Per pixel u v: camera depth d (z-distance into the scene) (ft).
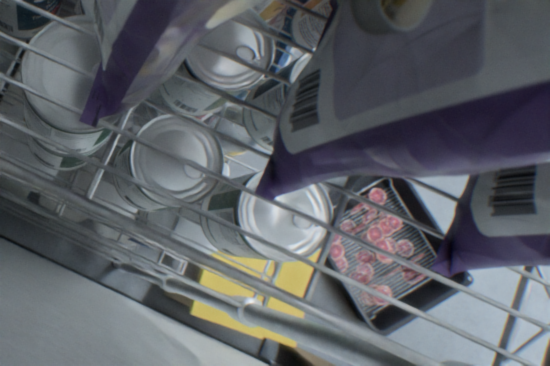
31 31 2.069
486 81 0.501
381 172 0.700
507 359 0.993
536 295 5.339
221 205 1.823
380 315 5.228
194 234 2.406
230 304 2.101
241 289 4.241
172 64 0.804
